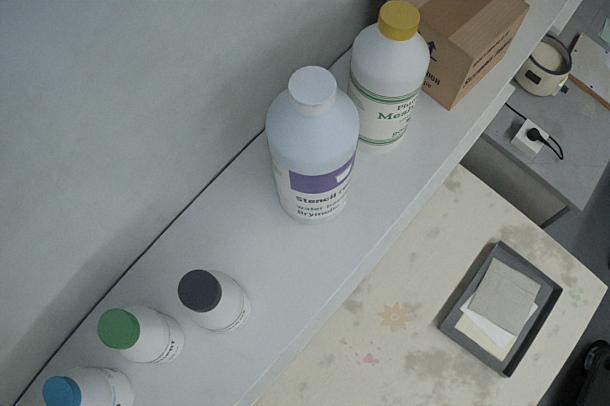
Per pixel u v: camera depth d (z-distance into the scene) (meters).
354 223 0.516
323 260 0.504
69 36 0.240
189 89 0.383
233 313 0.409
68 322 0.461
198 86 0.391
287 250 0.507
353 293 1.230
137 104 0.340
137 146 0.376
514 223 1.288
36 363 0.448
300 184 0.404
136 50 0.299
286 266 0.502
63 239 0.367
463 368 1.163
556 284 1.196
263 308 0.487
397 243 1.272
